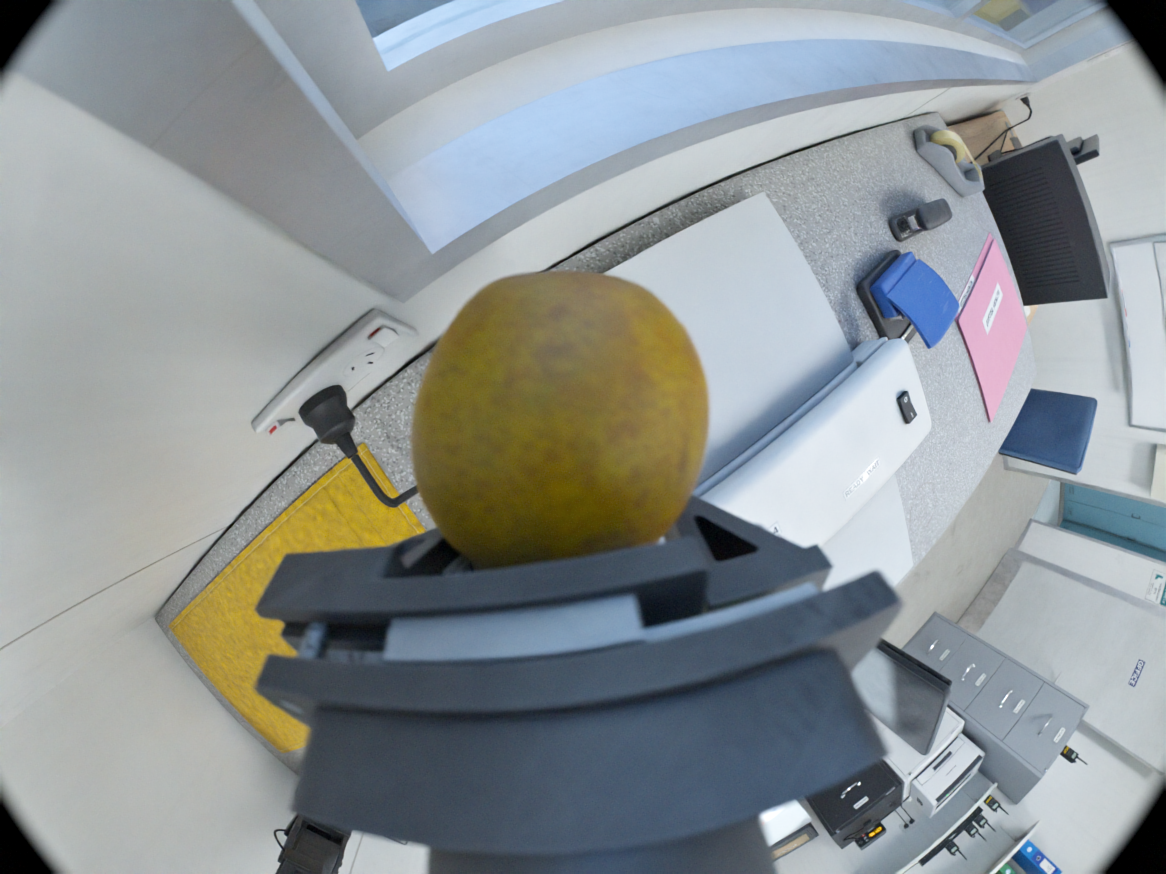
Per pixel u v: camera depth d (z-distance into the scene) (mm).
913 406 288
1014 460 1470
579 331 57
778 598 52
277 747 348
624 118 167
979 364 385
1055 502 1855
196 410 123
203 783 210
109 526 104
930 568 1561
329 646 59
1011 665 916
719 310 307
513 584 55
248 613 321
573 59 160
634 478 60
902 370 289
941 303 296
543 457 57
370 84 122
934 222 293
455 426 60
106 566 120
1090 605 770
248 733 349
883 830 875
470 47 133
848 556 351
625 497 61
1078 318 707
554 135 165
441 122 159
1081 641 701
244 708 335
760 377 318
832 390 324
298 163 65
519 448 57
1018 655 1087
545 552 65
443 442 62
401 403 321
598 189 217
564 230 260
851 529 347
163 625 310
